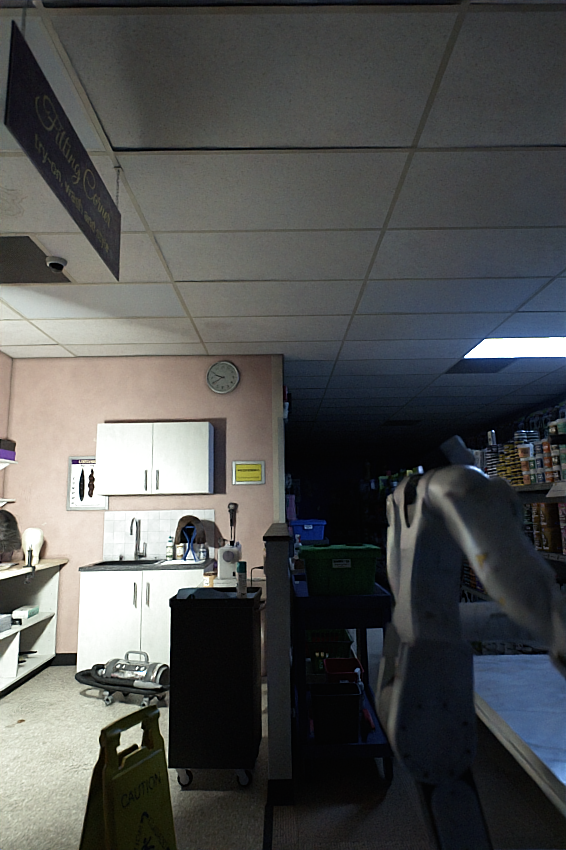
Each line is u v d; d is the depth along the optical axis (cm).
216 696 246.3
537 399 727.4
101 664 370.2
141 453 441.7
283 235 277.9
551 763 99.4
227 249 291.9
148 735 175.1
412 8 152.0
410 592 104.4
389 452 1396.3
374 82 178.8
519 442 340.9
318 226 269.1
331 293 353.5
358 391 655.5
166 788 169.2
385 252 298.0
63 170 162.9
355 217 261.4
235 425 477.9
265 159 216.9
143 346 459.8
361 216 260.6
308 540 625.1
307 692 325.7
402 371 561.5
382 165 222.1
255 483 468.2
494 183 235.9
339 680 298.7
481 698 134.0
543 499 388.8
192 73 173.8
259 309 379.4
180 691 247.7
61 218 257.6
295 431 984.4
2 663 383.6
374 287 345.3
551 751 104.2
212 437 467.9
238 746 242.3
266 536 245.5
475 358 516.2
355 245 289.5
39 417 477.5
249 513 465.2
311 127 199.6
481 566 77.1
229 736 243.2
